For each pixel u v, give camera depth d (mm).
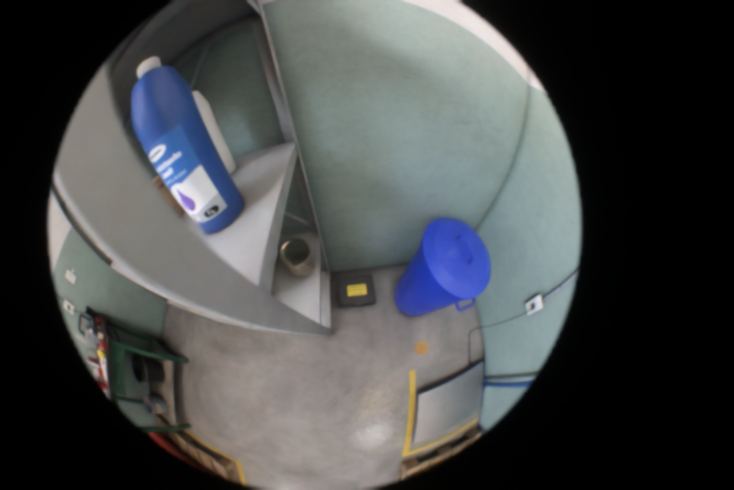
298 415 450
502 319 318
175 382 479
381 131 373
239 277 101
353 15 104
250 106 316
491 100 148
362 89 283
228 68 213
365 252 891
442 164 422
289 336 849
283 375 666
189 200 141
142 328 604
